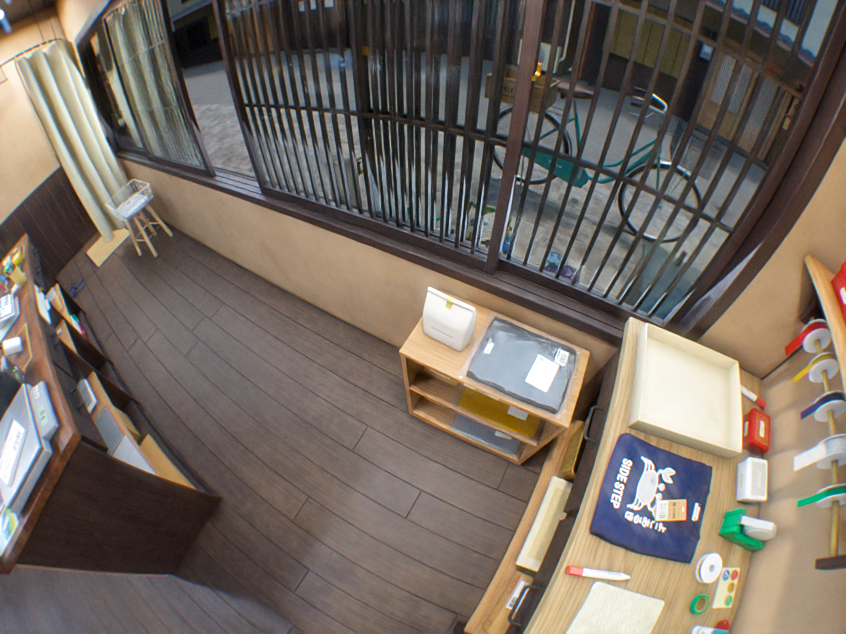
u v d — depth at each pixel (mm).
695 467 542
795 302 493
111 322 1652
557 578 448
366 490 1231
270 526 1090
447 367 961
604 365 984
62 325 1021
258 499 1156
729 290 598
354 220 1141
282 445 1321
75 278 1906
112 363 1451
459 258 1035
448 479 1274
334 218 1176
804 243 406
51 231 1728
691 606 347
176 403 1379
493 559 1063
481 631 782
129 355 1515
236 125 3620
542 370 929
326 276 1483
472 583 1000
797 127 316
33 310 648
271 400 1449
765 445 514
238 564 956
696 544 438
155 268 1973
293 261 1542
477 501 1216
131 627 568
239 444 1299
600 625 369
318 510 1160
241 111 978
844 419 302
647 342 762
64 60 851
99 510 515
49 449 378
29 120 1048
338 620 869
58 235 1828
